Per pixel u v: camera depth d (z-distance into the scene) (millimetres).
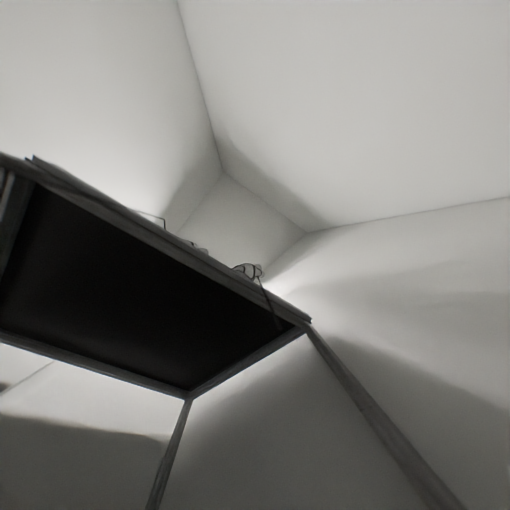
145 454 709
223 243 2089
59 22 388
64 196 413
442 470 252
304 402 489
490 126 382
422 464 230
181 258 497
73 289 593
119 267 551
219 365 804
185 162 1132
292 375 595
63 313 647
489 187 494
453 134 431
